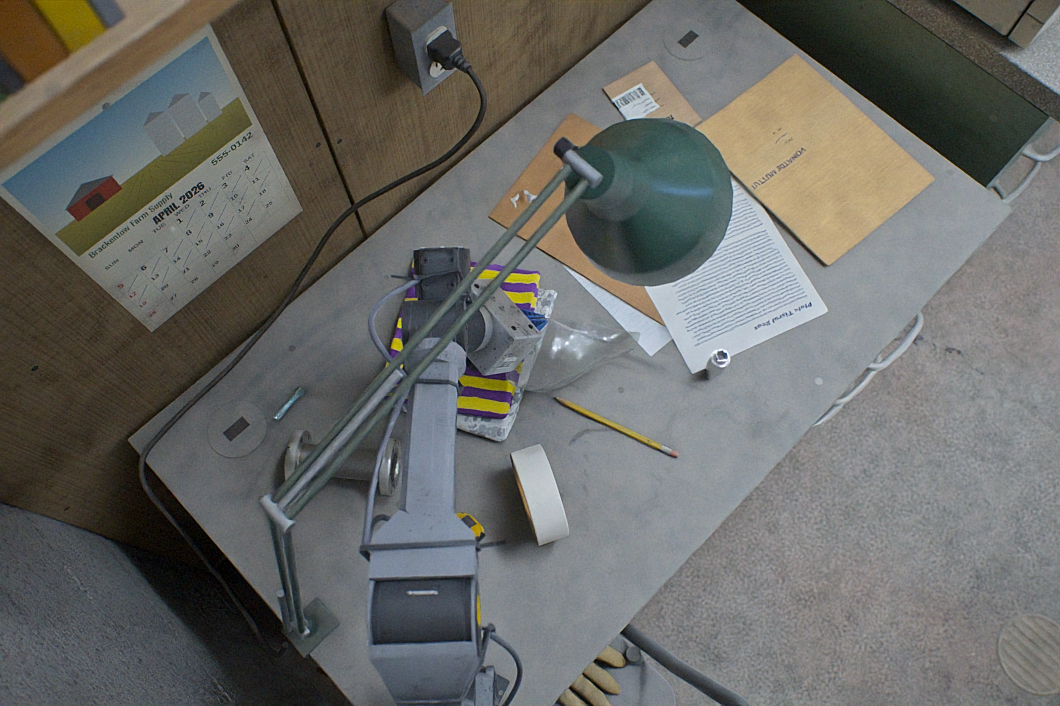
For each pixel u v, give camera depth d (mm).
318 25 902
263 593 1087
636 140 779
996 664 1763
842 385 1176
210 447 1150
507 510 1121
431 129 1205
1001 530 1853
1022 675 1753
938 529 1854
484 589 1088
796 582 1818
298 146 1016
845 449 1913
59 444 1078
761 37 1370
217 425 1158
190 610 1419
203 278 1056
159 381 1144
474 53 1152
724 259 1236
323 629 1066
